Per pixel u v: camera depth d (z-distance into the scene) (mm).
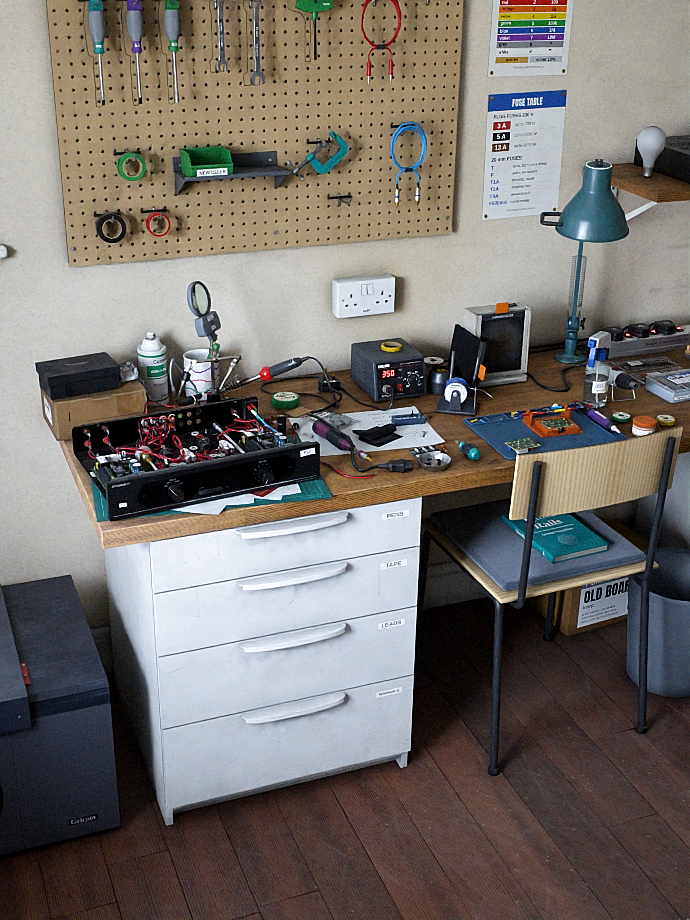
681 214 3158
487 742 2834
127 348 2754
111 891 2396
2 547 2840
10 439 2740
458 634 3247
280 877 2436
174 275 2725
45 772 2414
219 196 2666
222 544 2316
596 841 2541
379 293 2885
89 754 2436
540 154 2936
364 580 2473
